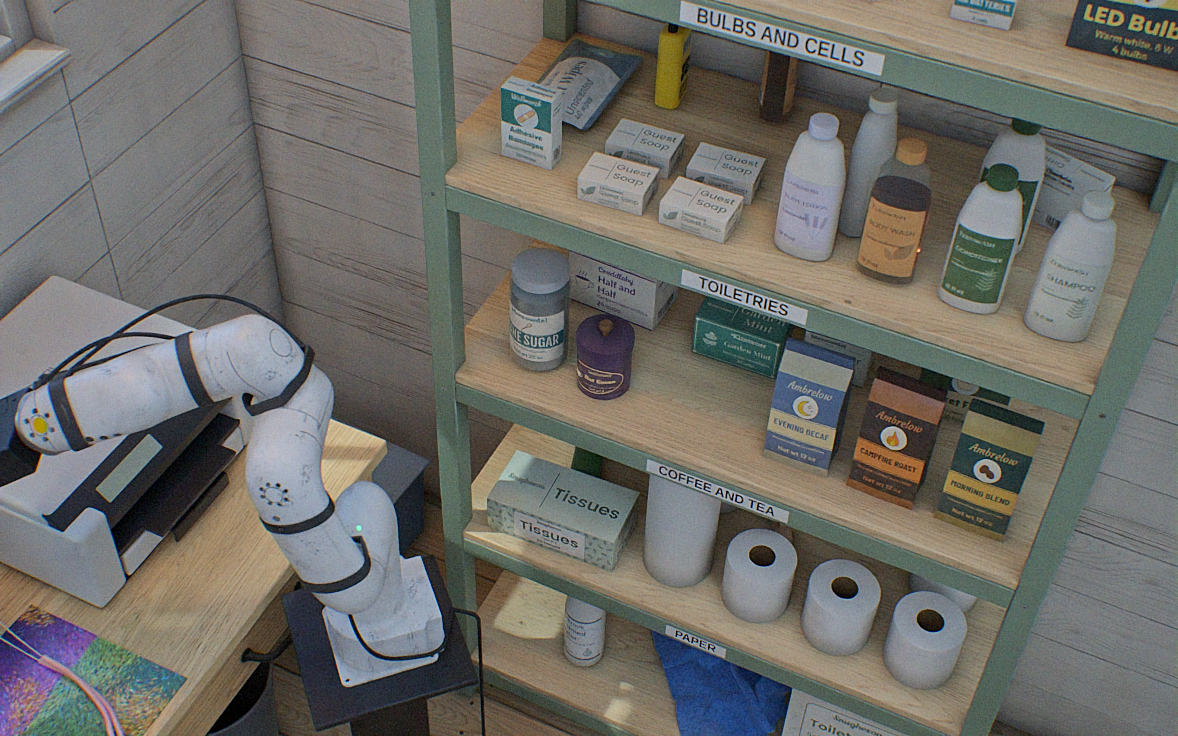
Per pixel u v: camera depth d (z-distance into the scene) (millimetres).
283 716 2644
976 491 1854
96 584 1855
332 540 1549
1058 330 1640
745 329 2071
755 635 2214
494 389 2075
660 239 1761
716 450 2001
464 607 2487
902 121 1960
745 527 2368
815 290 1701
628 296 2149
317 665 1857
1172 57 1393
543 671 2578
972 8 1446
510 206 1825
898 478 1902
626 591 2267
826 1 1478
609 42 2081
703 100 1982
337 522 1546
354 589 1605
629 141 1848
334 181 2548
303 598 1932
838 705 2188
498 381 2085
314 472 1509
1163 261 1459
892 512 1929
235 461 2091
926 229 1792
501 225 1851
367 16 2268
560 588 2320
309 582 1597
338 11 2292
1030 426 1785
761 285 1723
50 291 2092
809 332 2069
